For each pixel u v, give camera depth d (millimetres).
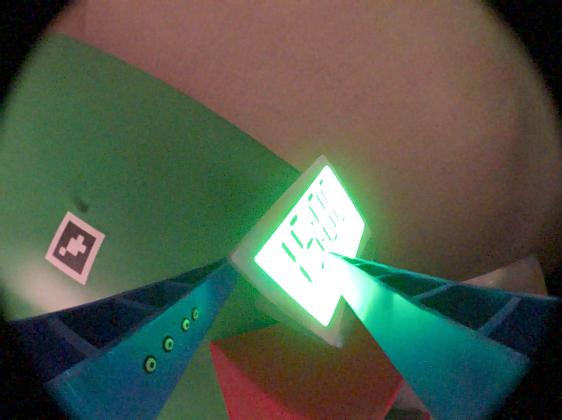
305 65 438
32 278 73
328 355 149
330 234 105
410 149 564
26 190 89
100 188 204
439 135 466
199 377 187
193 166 344
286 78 488
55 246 121
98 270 165
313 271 88
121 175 237
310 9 283
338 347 80
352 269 54
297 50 402
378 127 544
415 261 1273
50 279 99
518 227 547
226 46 412
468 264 1135
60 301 100
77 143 180
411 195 743
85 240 164
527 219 454
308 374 116
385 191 775
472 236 817
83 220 170
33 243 89
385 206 854
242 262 65
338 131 607
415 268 1387
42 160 119
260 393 100
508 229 614
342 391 82
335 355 145
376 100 468
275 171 501
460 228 801
